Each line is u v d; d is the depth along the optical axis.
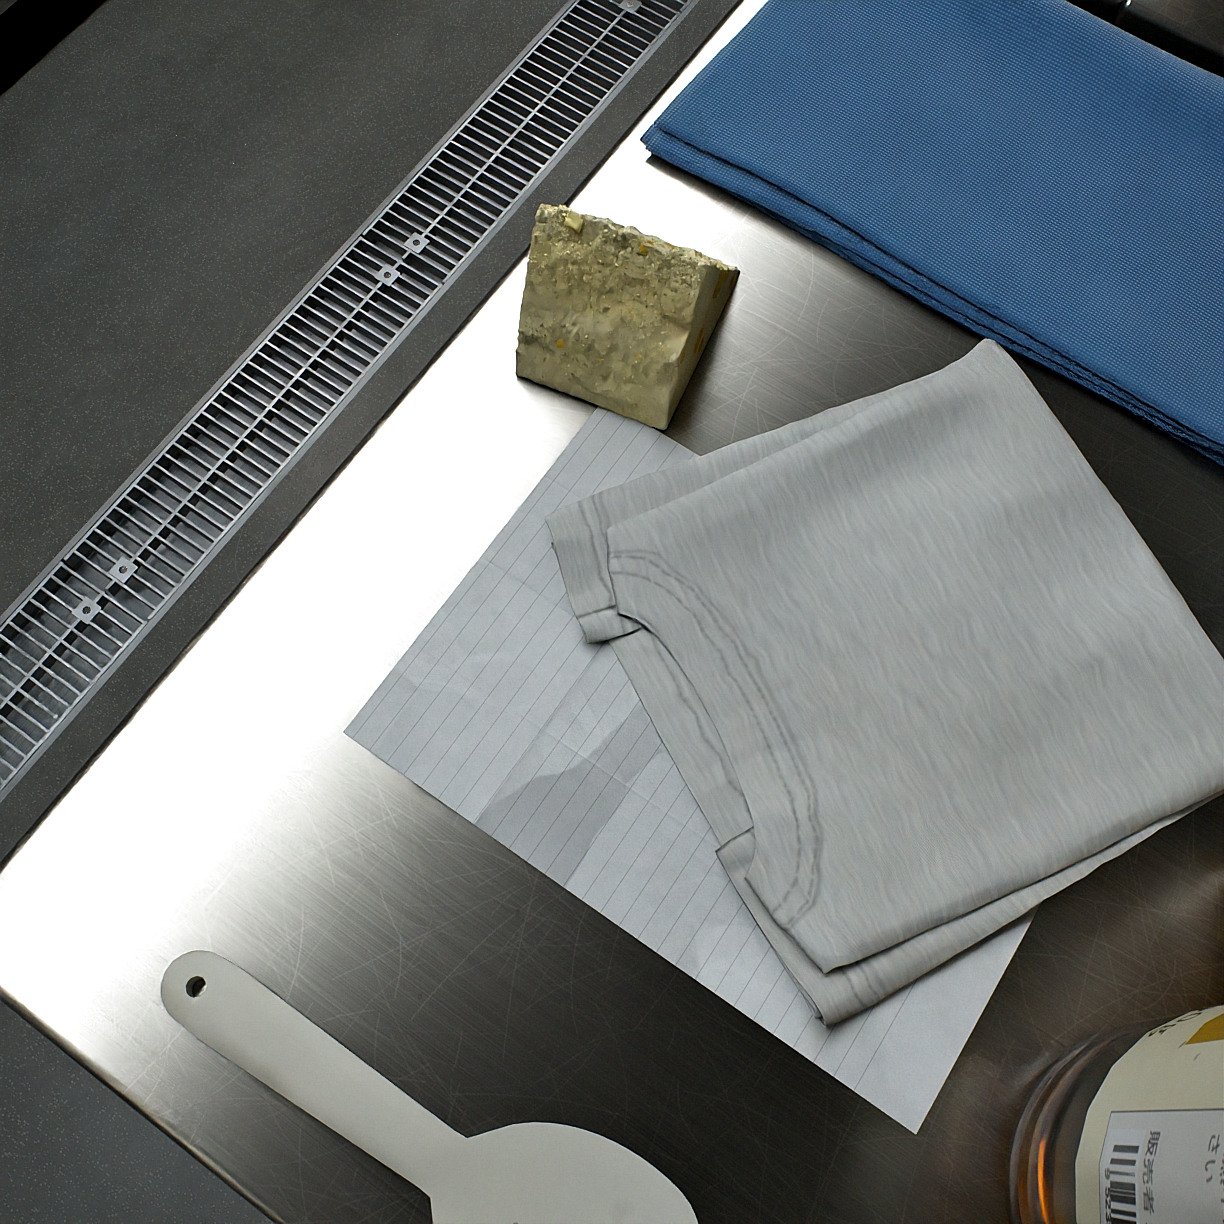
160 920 0.420
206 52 1.671
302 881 0.425
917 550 0.461
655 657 0.453
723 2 1.711
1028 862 0.419
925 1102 0.401
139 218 1.572
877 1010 0.411
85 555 1.435
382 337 1.511
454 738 0.443
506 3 1.707
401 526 0.474
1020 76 0.549
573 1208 0.385
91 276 1.539
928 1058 0.406
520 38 1.685
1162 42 0.578
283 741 0.443
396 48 1.677
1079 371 0.495
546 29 1.691
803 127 0.538
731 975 0.415
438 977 0.414
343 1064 0.397
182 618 1.376
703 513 0.459
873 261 0.513
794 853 0.421
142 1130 1.186
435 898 0.424
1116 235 0.519
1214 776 0.428
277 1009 0.403
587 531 0.465
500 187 1.605
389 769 0.440
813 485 0.466
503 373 0.499
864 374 0.500
